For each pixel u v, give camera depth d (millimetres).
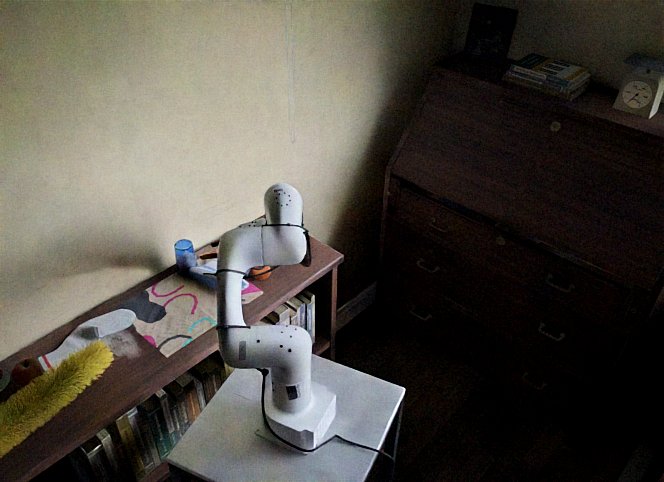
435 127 2006
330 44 1723
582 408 1965
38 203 1248
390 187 2108
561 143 1784
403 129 2238
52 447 1153
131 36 1244
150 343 1373
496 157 1879
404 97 2147
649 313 1636
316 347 1829
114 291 1509
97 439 1318
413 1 1938
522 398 2139
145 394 1266
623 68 1861
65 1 1114
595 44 1885
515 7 2007
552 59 1924
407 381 2307
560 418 2055
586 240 1700
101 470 1340
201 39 1379
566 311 1828
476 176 1902
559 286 1767
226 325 1084
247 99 1570
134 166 1391
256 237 1138
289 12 1549
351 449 1223
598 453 2070
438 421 2163
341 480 1168
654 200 1629
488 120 1915
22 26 1076
